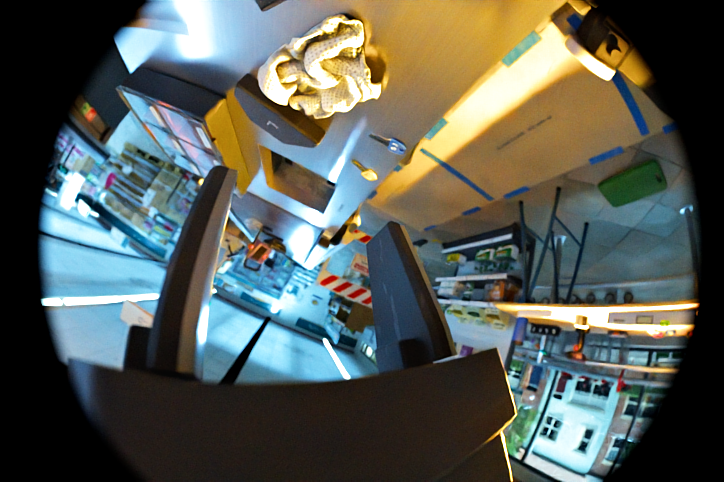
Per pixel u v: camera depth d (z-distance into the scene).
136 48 0.179
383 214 2.514
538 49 0.556
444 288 2.241
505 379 0.056
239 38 0.174
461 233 2.197
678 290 1.034
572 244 1.514
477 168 1.324
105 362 1.550
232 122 0.343
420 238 2.725
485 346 1.695
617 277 1.526
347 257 5.465
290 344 7.584
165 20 0.156
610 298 1.795
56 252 2.185
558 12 0.382
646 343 1.573
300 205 0.625
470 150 1.217
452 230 2.219
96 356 1.485
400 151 0.278
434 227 2.310
